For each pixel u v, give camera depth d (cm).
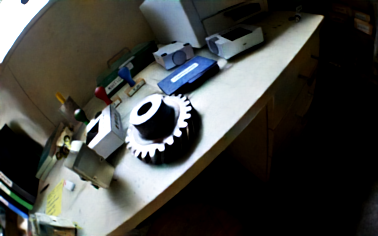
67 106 38.3
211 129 18.1
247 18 38.8
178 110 19.7
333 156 61.8
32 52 28.4
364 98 66.8
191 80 24.5
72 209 16.9
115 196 16.3
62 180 24.1
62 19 32.7
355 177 45.2
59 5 28.1
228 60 27.8
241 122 18.1
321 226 34.7
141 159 18.5
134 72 43.8
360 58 65.8
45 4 22.2
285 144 50.8
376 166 37.2
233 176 84.6
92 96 56.8
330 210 44.2
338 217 38.4
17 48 20.7
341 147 61.6
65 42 38.7
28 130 36.9
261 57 24.4
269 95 20.0
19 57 23.4
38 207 21.3
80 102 53.8
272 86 19.6
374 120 52.7
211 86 24.0
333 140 67.5
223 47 26.0
